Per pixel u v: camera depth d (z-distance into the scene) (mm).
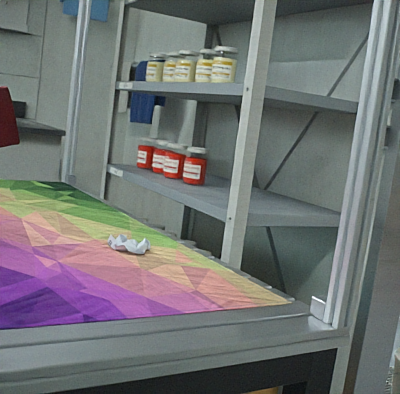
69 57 2695
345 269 733
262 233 1852
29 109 2644
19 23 2538
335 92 1576
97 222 1221
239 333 686
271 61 1843
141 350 601
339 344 749
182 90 1528
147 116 2280
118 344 609
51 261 883
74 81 1704
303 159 1687
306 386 747
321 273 1598
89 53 2740
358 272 741
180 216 2355
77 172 2824
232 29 2059
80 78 1712
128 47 2835
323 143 1612
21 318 640
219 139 2109
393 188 1392
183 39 2395
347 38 1541
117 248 991
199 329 683
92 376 559
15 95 2599
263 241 1845
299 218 1377
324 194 1601
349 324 752
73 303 712
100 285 798
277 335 695
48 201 1393
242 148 1257
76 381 551
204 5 1775
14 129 967
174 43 2468
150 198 2620
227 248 1295
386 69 708
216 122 2132
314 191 1638
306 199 1668
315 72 1652
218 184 1804
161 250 1047
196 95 1605
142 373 590
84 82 2755
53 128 2061
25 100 2626
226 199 1486
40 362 542
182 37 2404
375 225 1426
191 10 1888
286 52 1776
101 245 1026
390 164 1391
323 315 767
